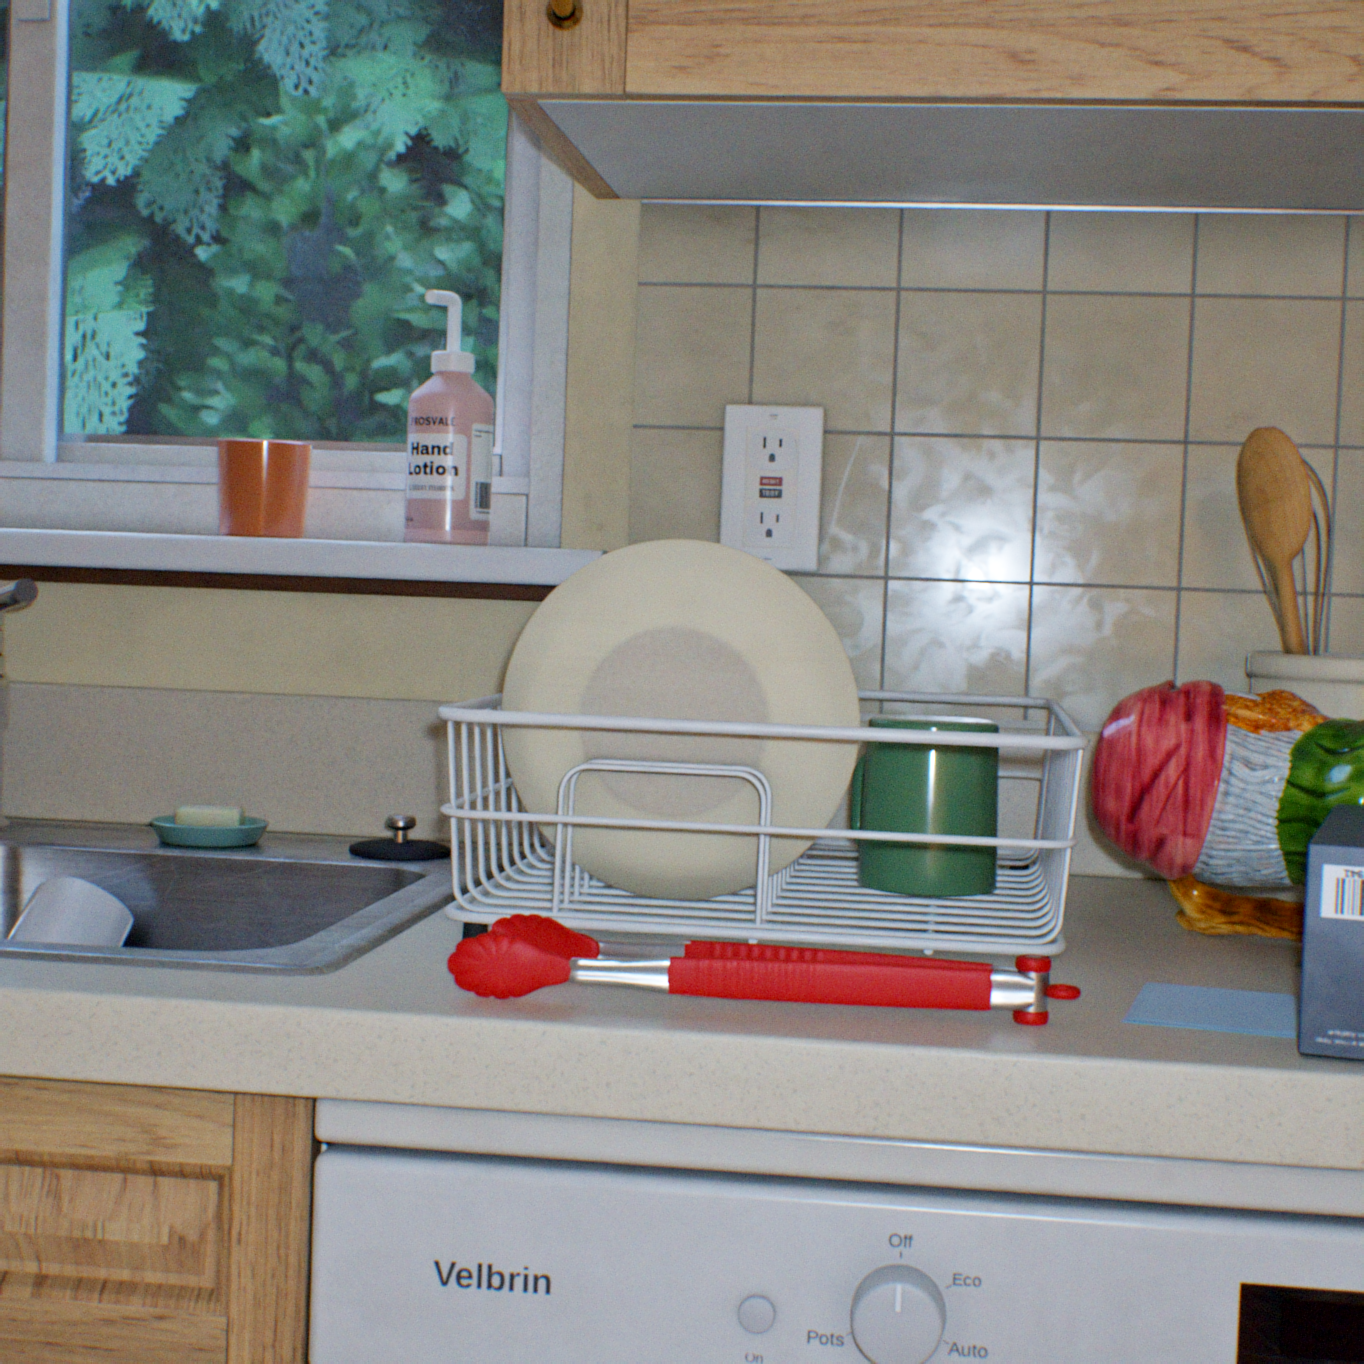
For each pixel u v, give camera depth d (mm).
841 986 982
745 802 1136
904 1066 926
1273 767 1152
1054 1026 981
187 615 1614
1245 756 1159
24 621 1631
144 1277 1012
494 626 1584
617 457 1568
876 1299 911
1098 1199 940
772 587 1138
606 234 1563
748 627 1133
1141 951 1201
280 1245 994
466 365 1598
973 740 1044
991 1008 980
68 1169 1014
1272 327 1496
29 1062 977
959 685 1533
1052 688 1524
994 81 1198
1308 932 928
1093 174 1400
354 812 1582
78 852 1462
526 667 1156
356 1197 962
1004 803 1521
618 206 1561
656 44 1221
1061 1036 959
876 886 1234
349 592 1585
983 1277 927
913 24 1203
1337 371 1491
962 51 1200
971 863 1225
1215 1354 916
